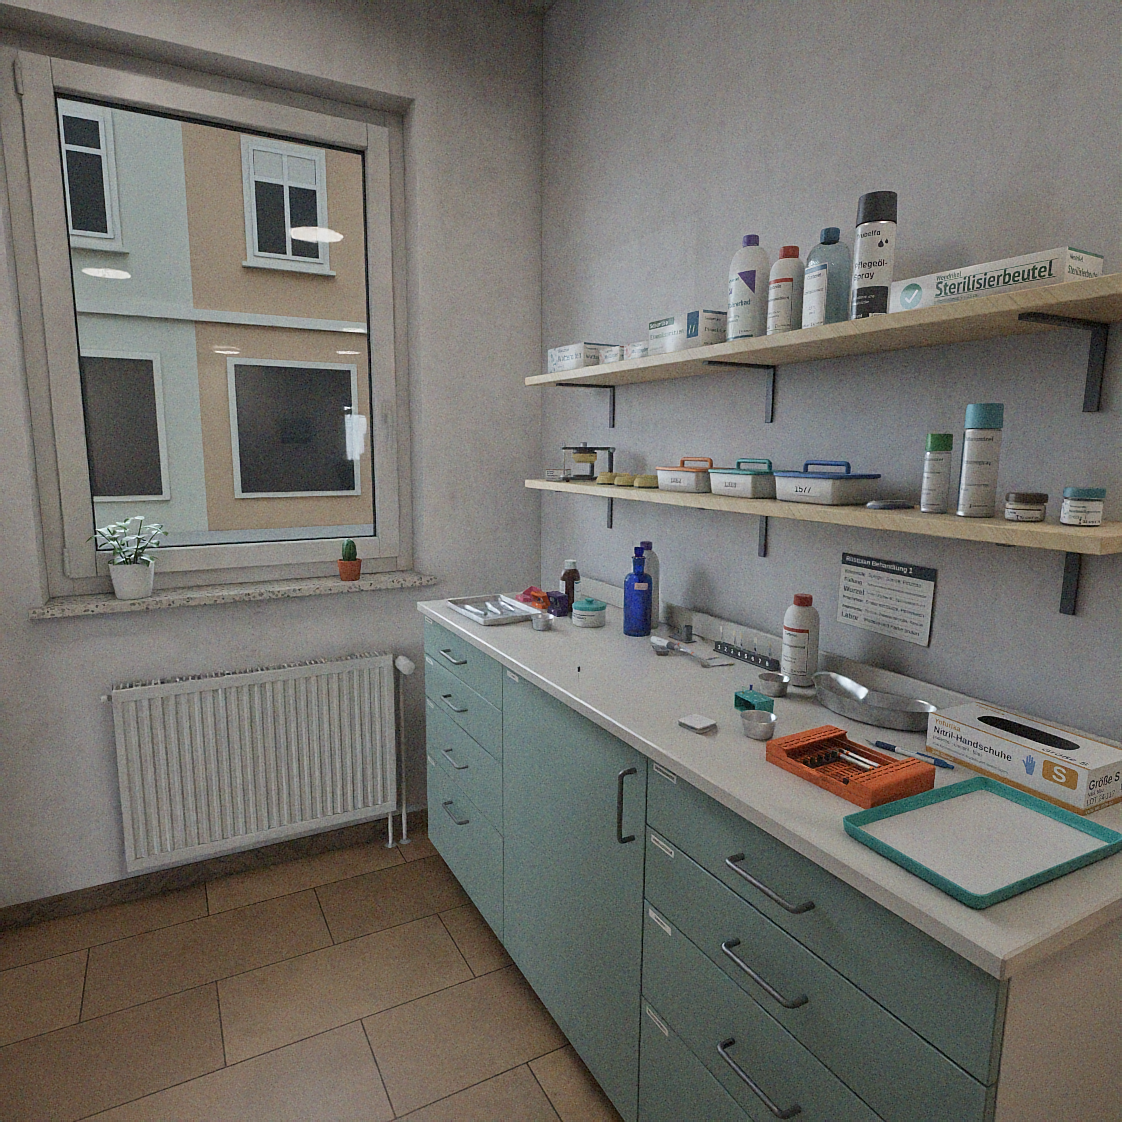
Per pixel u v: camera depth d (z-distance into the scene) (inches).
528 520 106.07
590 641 72.28
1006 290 41.09
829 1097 36.92
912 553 54.20
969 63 48.12
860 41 55.14
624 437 86.43
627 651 68.84
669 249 76.72
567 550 100.49
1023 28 45.09
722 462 71.75
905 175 52.66
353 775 95.08
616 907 54.14
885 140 53.87
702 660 64.55
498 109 95.65
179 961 77.38
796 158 61.21
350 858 96.80
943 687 52.74
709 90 69.83
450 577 101.61
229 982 74.40
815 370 60.96
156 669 85.84
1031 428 46.26
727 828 42.46
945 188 50.12
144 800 83.69
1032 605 46.93
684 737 48.60
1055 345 44.71
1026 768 40.96
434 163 92.76
